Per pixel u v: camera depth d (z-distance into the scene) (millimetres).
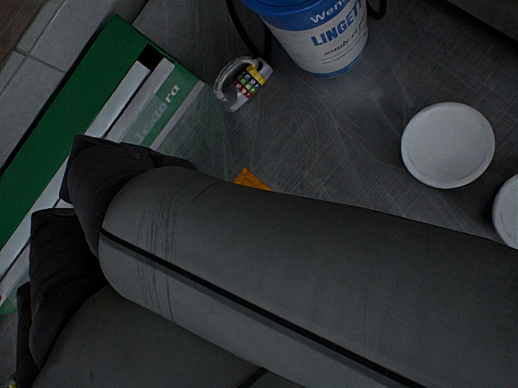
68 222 103
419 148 402
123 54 474
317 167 484
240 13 530
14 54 500
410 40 466
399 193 455
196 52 543
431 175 397
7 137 566
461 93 446
